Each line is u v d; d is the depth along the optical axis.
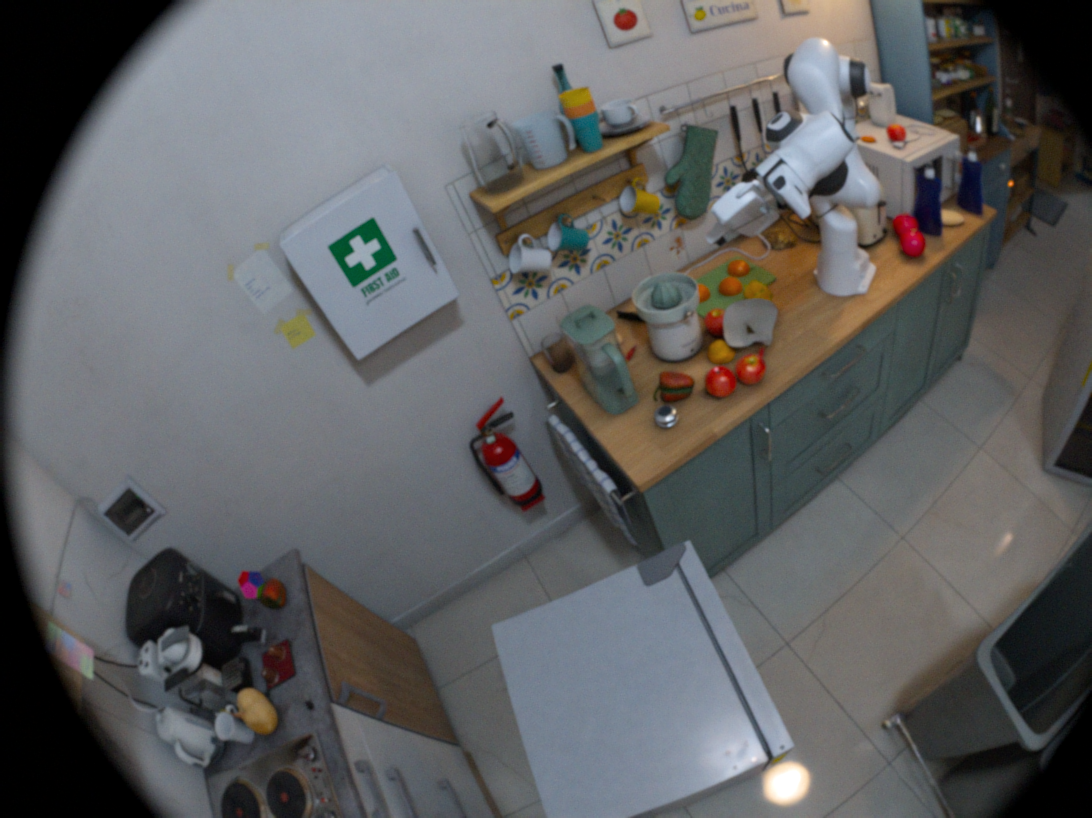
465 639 1.953
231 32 0.684
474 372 1.540
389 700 1.347
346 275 1.060
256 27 0.711
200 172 0.842
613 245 1.502
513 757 1.570
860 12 1.331
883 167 1.414
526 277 1.431
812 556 1.748
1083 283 1.222
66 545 0.876
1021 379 1.835
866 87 0.868
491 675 1.818
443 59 0.980
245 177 0.913
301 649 1.122
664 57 1.209
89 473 1.007
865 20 1.362
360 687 1.246
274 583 1.221
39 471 0.871
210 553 1.385
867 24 1.378
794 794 1.209
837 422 1.571
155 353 0.997
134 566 1.163
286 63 0.806
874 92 1.424
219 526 1.357
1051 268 2.166
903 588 1.529
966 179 1.373
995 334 2.051
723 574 1.825
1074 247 2.194
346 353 1.303
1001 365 1.929
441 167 1.148
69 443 0.929
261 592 1.205
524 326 1.522
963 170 1.370
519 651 0.980
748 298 1.376
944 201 1.537
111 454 1.033
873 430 1.772
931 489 1.721
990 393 1.866
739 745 0.733
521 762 1.550
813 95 0.813
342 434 1.430
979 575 1.423
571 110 1.058
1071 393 1.303
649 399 1.333
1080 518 1.323
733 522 1.575
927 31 1.264
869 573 1.619
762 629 1.637
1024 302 2.098
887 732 1.227
